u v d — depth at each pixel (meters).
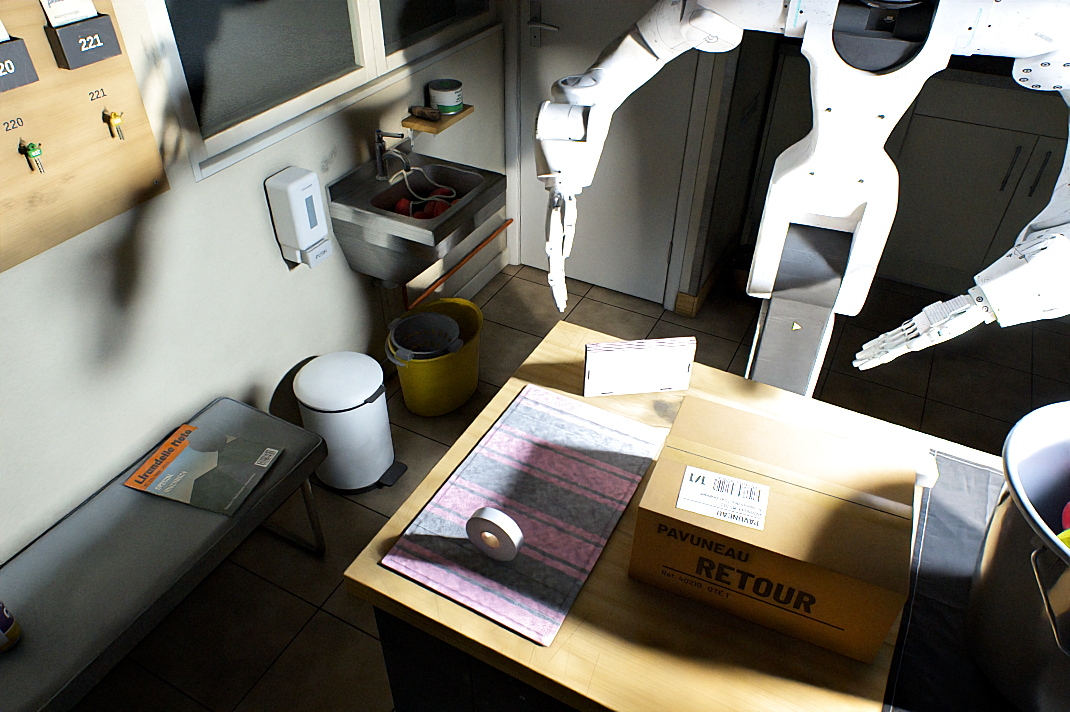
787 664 0.884
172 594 1.532
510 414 1.208
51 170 1.403
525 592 0.952
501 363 2.772
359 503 2.250
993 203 2.830
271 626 1.932
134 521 1.662
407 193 2.298
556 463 1.126
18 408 1.503
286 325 2.144
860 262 1.251
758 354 1.442
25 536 1.603
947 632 0.917
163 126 1.602
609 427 1.187
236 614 1.957
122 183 1.540
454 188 2.355
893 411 2.589
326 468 2.217
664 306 3.053
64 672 1.380
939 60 1.025
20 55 1.265
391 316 2.619
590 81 1.142
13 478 1.538
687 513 0.880
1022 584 0.750
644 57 1.328
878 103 1.090
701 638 0.909
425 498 1.075
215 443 1.821
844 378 2.723
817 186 1.209
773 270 1.315
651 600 0.949
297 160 1.986
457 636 0.919
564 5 2.568
